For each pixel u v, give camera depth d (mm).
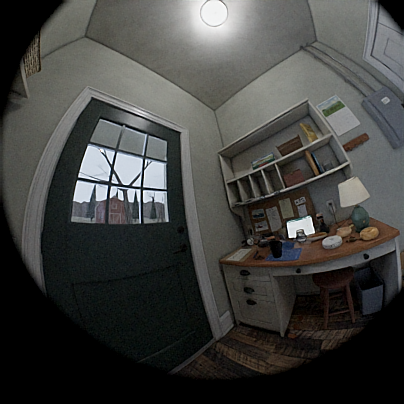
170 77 1427
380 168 524
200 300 532
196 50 1168
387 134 475
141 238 539
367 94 596
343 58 784
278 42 1139
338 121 854
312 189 939
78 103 454
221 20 835
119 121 719
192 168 1144
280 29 964
